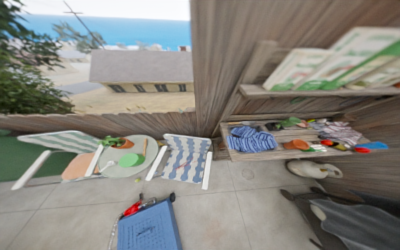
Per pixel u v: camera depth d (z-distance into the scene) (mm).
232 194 1099
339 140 709
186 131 1158
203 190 1116
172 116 760
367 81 366
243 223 943
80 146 892
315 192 1081
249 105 674
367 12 256
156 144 886
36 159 820
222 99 587
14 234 854
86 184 1122
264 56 302
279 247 849
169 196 1069
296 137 717
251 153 619
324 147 664
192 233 889
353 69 307
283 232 910
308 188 1161
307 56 250
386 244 479
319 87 392
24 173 757
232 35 286
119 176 700
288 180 1214
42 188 1084
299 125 774
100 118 714
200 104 624
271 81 350
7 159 694
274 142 674
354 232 565
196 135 1367
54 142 772
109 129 938
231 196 1086
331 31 291
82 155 933
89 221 921
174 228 818
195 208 1008
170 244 742
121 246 726
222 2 225
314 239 886
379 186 776
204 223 935
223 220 953
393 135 705
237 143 689
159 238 761
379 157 767
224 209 1009
